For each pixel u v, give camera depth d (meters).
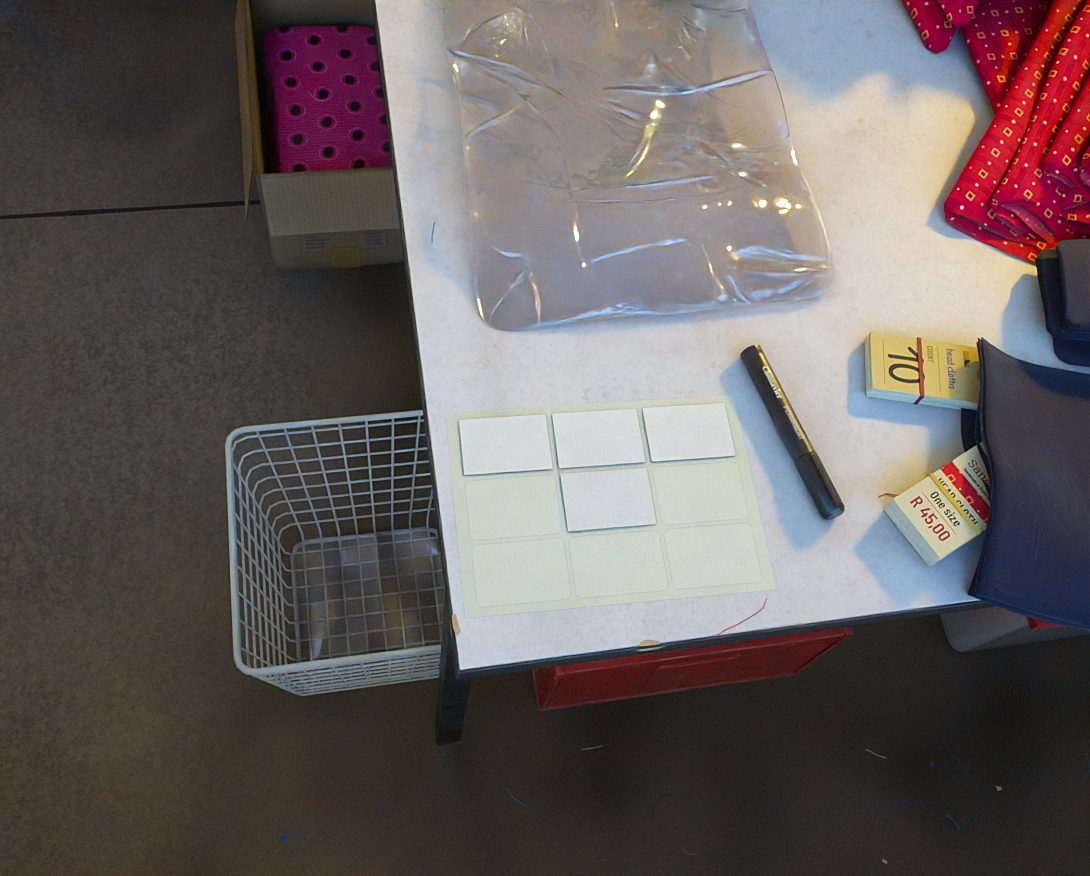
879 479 0.769
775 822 1.537
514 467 0.740
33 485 1.627
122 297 1.780
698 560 0.727
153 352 1.744
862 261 0.850
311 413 1.729
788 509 0.751
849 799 1.562
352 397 1.749
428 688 1.563
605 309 0.805
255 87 1.748
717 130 0.892
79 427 1.675
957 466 0.757
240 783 1.480
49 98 1.936
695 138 0.885
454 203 0.831
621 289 0.814
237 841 1.448
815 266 0.843
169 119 1.945
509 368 0.774
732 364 0.796
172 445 1.679
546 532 0.723
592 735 1.560
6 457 1.641
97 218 1.840
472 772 1.520
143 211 1.856
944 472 0.754
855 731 1.606
